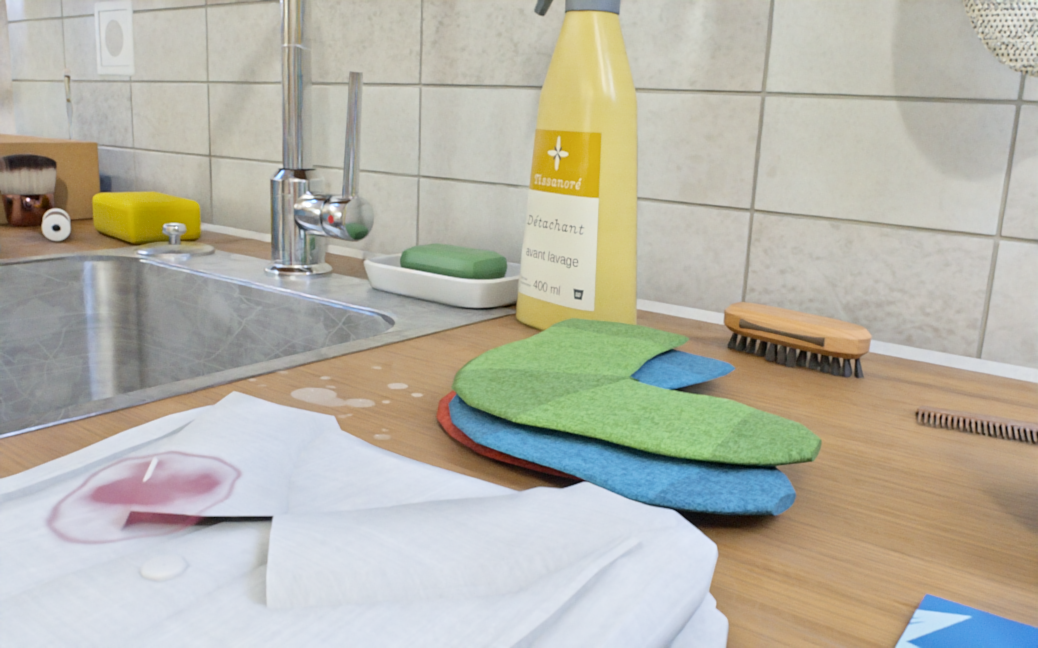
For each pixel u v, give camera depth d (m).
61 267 0.726
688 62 0.588
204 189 0.932
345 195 0.644
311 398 0.403
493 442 0.327
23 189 0.883
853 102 0.530
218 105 0.895
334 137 0.801
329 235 0.656
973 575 0.266
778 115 0.558
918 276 0.524
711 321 0.604
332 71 0.789
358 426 0.370
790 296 0.573
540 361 0.407
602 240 0.517
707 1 0.573
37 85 1.111
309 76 0.661
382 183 0.774
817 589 0.255
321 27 0.788
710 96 0.583
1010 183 0.487
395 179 0.764
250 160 0.880
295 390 0.414
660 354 0.459
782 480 0.301
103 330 0.756
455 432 0.356
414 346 0.503
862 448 0.373
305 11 0.646
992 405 0.442
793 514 0.305
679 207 0.610
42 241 0.810
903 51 0.508
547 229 0.540
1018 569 0.271
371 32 0.753
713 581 0.257
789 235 0.567
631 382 0.383
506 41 0.672
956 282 0.512
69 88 1.004
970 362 0.513
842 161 0.540
